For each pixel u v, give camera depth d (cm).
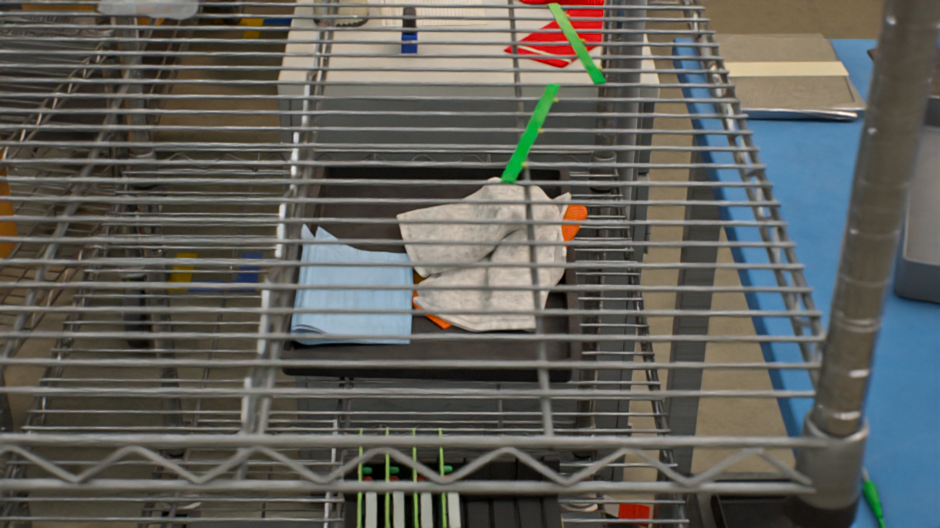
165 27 113.7
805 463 73.0
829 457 71.8
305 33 202.2
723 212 140.7
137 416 247.7
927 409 112.6
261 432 72.2
